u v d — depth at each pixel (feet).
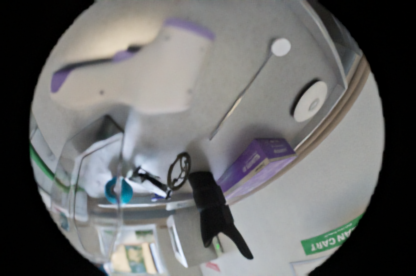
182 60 0.242
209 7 0.241
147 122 0.499
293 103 0.688
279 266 0.987
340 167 0.783
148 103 0.290
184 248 2.512
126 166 0.680
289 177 1.343
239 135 0.768
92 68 0.215
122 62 0.236
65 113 0.307
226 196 1.115
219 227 0.685
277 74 0.492
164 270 3.171
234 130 0.715
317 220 0.856
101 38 0.209
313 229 0.853
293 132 1.009
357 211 0.442
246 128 0.735
